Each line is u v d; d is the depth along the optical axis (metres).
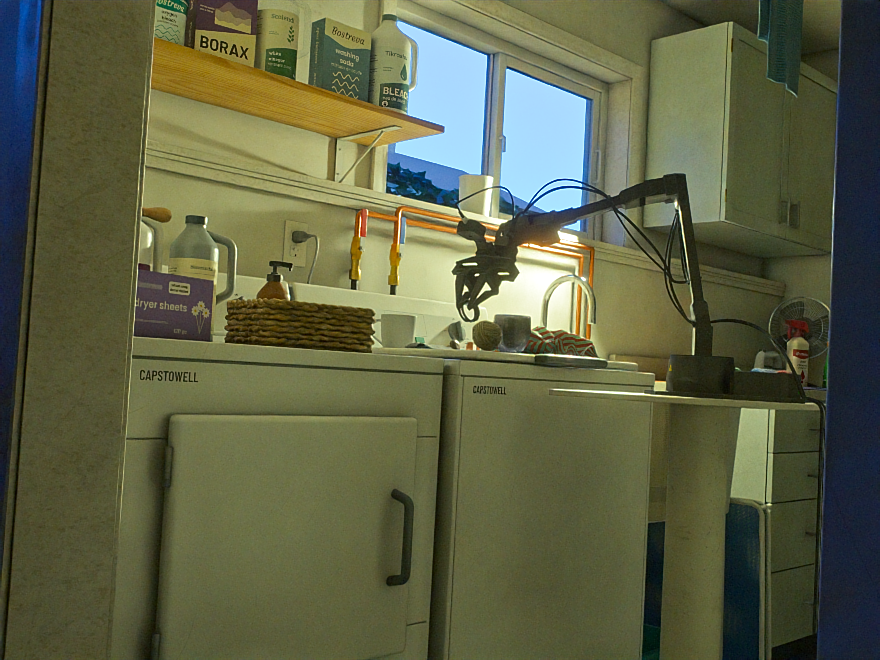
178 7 2.088
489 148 3.361
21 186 1.109
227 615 1.529
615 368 2.274
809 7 3.812
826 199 4.103
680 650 1.847
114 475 1.164
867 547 0.454
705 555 1.848
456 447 1.892
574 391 1.862
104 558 1.156
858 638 0.454
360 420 1.718
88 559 1.142
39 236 1.100
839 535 0.464
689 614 1.845
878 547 0.451
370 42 2.519
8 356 1.100
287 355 1.647
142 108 1.187
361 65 2.499
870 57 0.470
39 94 1.104
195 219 1.897
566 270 3.269
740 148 3.592
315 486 1.648
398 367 1.824
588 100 3.785
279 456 1.596
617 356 3.424
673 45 3.710
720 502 1.865
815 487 3.186
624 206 1.957
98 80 1.147
